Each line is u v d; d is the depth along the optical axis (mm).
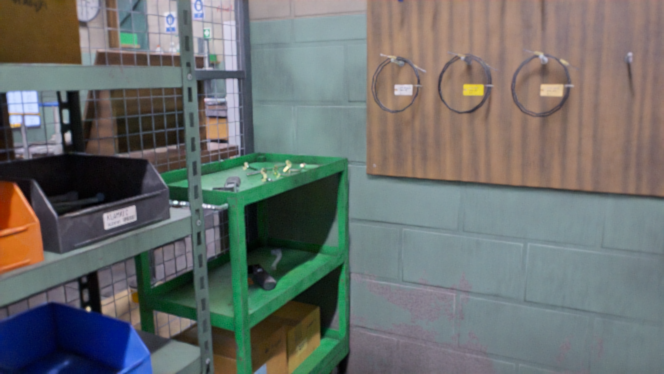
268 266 1763
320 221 1904
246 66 1883
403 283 1800
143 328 1467
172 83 1008
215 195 1260
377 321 1872
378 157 1735
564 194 1513
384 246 1806
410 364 1845
